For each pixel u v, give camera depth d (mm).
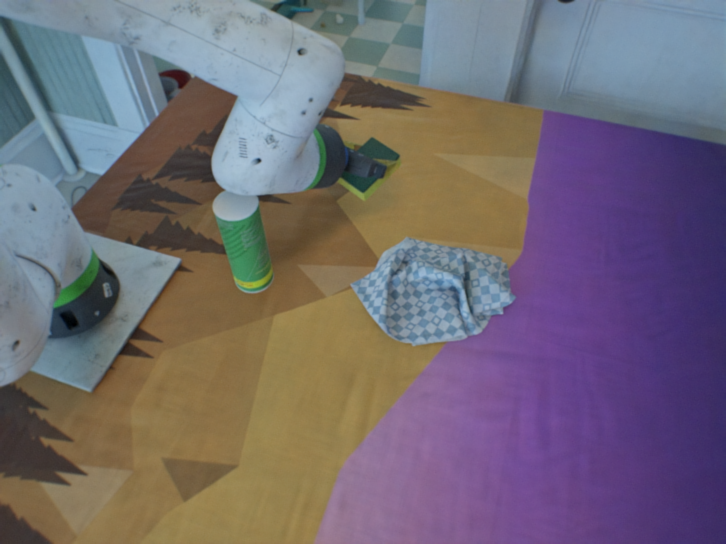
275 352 838
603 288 913
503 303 866
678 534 672
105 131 1996
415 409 779
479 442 748
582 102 1414
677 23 1211
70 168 2141
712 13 1165
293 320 874
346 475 720
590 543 666
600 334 856
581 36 1293
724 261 950
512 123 1198
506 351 838
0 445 744
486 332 859
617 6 1222
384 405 783
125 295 894
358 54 2747
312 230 997
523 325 867
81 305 827
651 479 715
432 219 1014
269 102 641
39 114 1938
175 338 853
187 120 1207
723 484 709
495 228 1000
